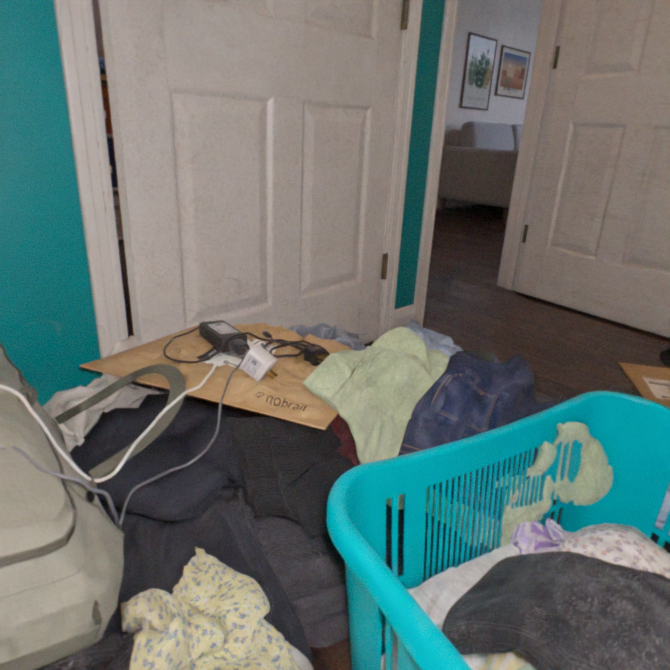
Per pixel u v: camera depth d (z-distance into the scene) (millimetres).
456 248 3553
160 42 1046
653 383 1695
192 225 1220
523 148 2468
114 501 801
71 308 1130
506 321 2217
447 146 4921
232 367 945
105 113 2984
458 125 5149
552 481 861
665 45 1912
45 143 1006
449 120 5027
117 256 1156
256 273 1406
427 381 935
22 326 1073
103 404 972
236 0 1152
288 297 1521
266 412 825
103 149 1069
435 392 905
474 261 3220
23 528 520
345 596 824
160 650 537
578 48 2152
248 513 899
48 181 1028
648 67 1968
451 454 717
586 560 578
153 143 1092
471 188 4801
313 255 1553
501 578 622
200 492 793
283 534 896
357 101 1509
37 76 965
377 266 1806
